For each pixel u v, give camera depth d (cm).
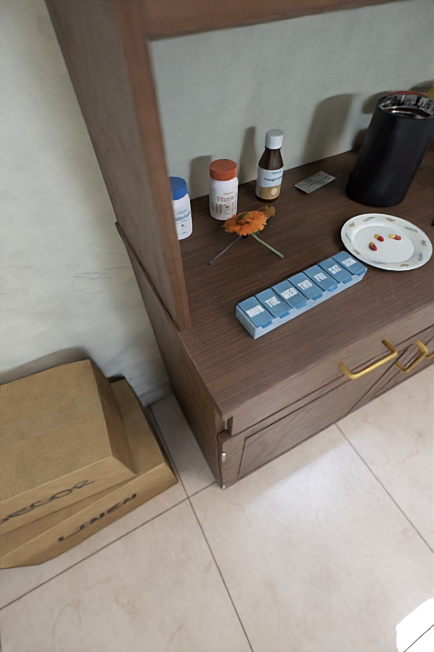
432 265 50.7
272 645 84.0
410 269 50.3
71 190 52.4
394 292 47.5
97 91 29.7
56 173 49.5
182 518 101.3
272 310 42.2
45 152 46.8
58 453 62.1
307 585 91.1
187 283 49.2
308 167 69.5
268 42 48.8
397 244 53.3
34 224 53.6
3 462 61.3
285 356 41.2
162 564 94.5
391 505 102.5
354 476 107.8
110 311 77.3
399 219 56.2
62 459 61.4
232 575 92.6
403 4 54.7
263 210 54.8
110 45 20.7
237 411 38.5
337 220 58.1
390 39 58.3
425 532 98.1
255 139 59.9
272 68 51.9
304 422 77.4
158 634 85.6
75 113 45.1
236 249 53.7
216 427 51.2
